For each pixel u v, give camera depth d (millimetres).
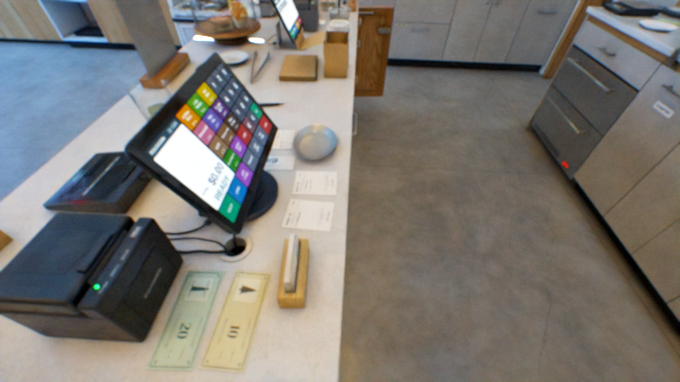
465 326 1363
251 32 1235
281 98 959
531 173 2130
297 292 456
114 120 847
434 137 2418
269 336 448
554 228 1780
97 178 640
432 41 3147
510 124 2583
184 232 573
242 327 455
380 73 2501
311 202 640
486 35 3078
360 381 1200
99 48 3553
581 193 1973
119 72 3119
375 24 2236
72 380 402
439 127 2524
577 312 1421
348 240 1684
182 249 551
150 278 439
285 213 618
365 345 1295
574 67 2002
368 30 2264
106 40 3433
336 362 425
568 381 1217
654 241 1423
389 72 3275
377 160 2193
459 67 3382
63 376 405
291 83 1035
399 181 2039
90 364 416
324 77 1073
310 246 563
